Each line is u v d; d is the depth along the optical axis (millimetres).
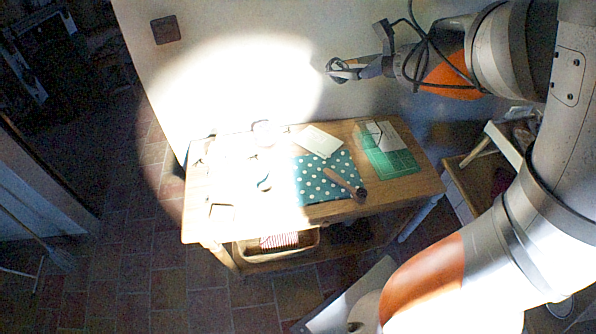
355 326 573
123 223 1437
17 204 865
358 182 793
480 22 241
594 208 102
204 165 822
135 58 603
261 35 673
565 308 478
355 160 855
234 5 579
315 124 968
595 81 84
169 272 1267
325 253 1204
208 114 852
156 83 694
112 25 4885
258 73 776
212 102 817
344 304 622
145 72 651
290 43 716
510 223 176
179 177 1713
